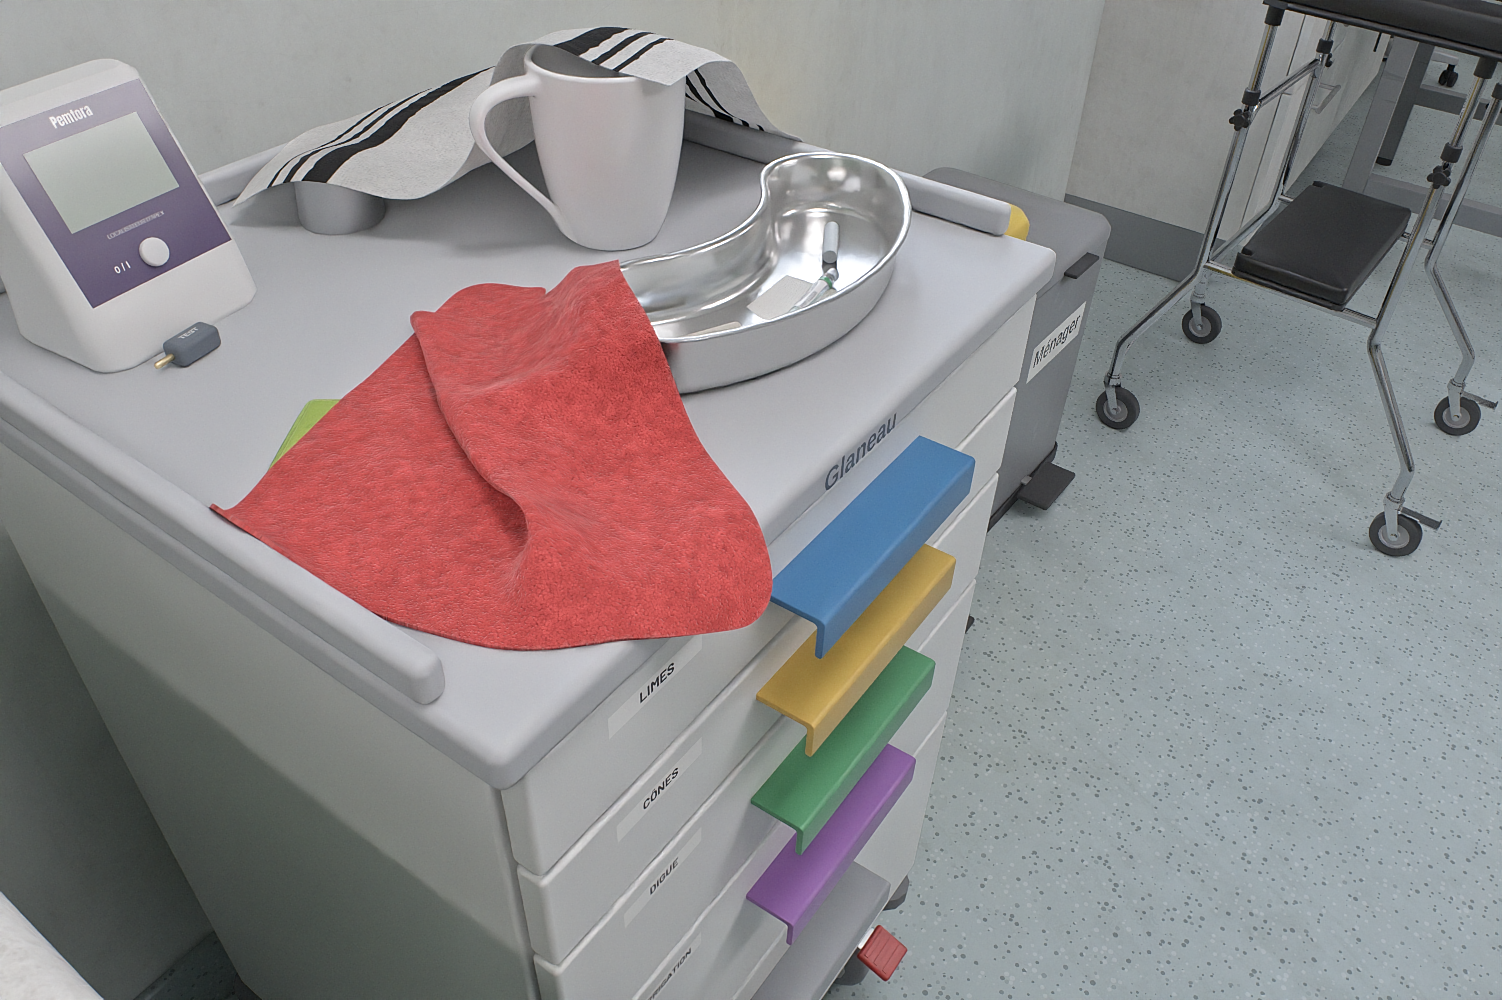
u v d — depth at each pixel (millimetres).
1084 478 1857
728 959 685
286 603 404
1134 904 1247
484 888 474
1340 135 3177
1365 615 1624
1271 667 1537
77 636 675
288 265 626
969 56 1771
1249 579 1677
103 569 566
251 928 827
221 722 581
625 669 417
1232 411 2030
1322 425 2007
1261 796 1367
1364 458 1932
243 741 574
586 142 593
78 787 888
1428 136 3214
